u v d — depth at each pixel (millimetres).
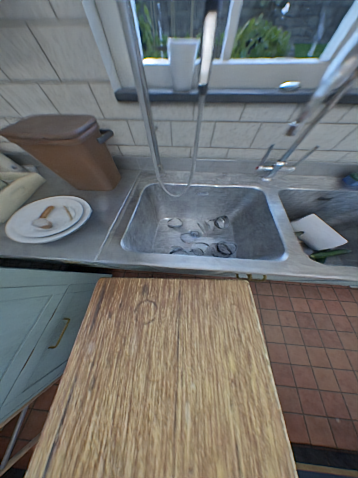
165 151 459
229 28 261
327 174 490
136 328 349
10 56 277
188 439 252
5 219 386
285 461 238
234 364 309
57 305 591
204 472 232
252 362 311
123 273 1160
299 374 804
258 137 394
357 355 850
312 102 180
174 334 341
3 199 381
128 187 473
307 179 492
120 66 309
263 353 319
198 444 249
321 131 367
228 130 381
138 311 371
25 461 645
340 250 542
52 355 600
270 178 472
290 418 712
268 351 864
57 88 320
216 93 303
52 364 605
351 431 687
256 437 252
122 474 232
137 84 243
